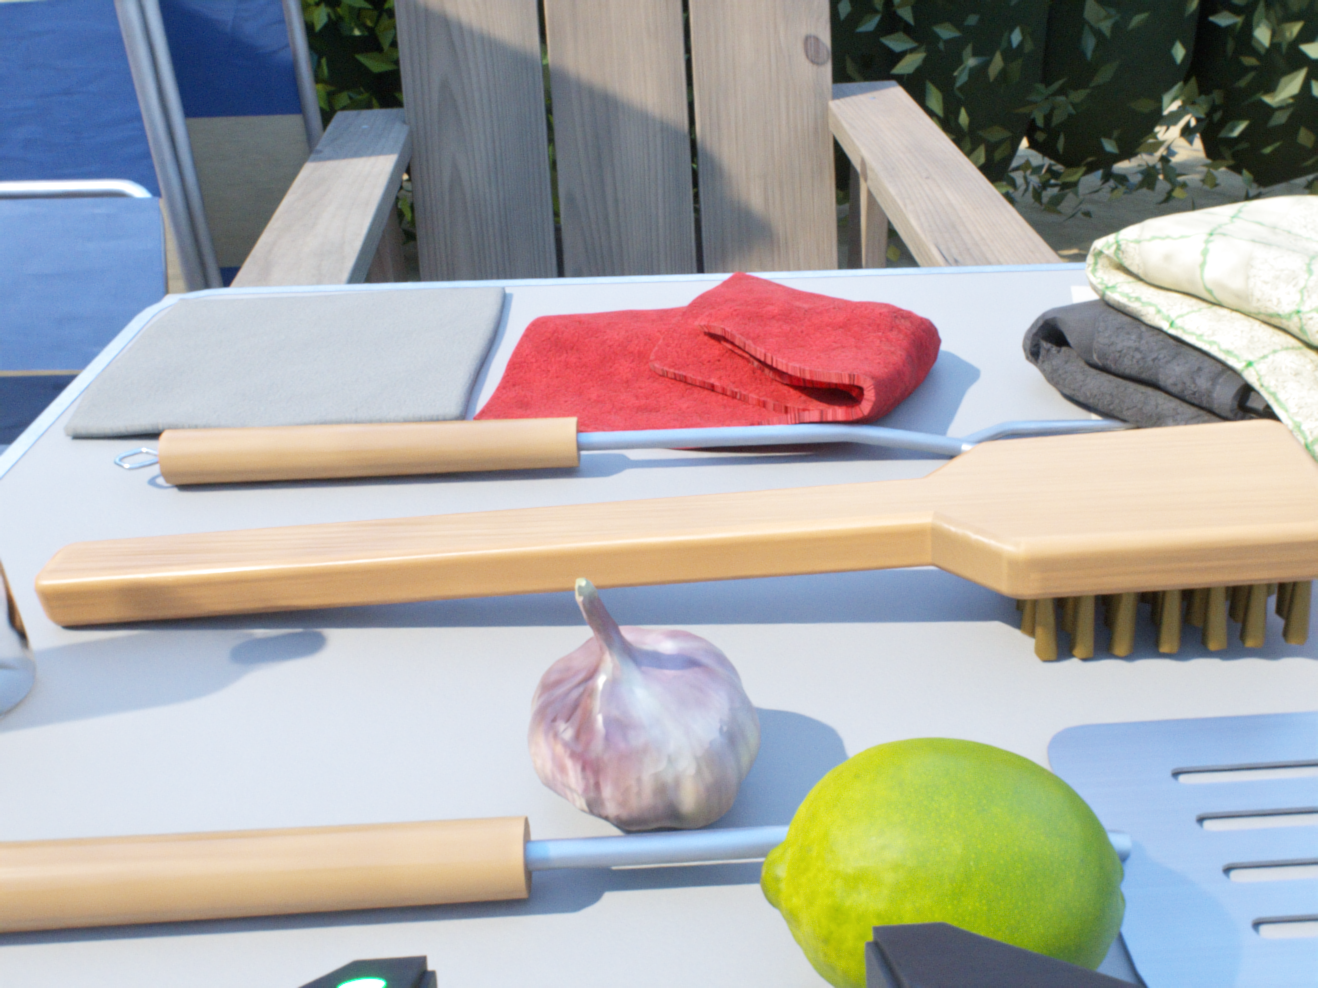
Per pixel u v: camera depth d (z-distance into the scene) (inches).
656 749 11.53
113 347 23.16
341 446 18.18
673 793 11.61
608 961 11.15
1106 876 9.66
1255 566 13.40
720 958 11.14
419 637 15.32
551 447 18.15
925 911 9.30
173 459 18.23
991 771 9.84
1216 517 13.54
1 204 46.51
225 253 66.94
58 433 20.32
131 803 13.06
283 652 15.16
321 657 15.05
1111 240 19.10
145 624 15.75
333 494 18.34
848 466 18.47
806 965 11.04
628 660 11.82
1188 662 14.37
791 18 56.98
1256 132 97.12
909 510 14.37
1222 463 14.44
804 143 57.99
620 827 12.52
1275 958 10.79
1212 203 108.50
